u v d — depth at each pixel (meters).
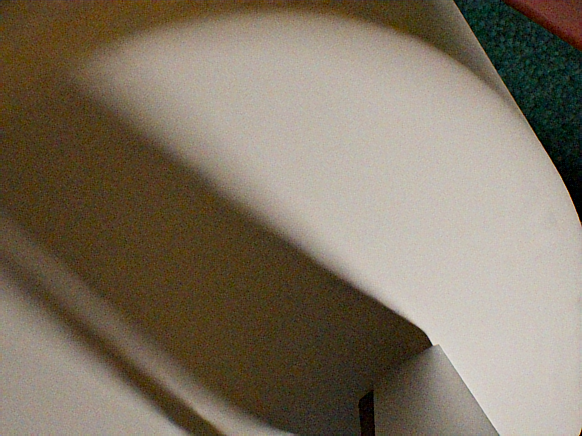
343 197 0.142
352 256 0.143
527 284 0.150
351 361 0.143
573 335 0.154
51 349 0.144
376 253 0.143
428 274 0.145
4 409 0.148
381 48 0.144
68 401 0.144
